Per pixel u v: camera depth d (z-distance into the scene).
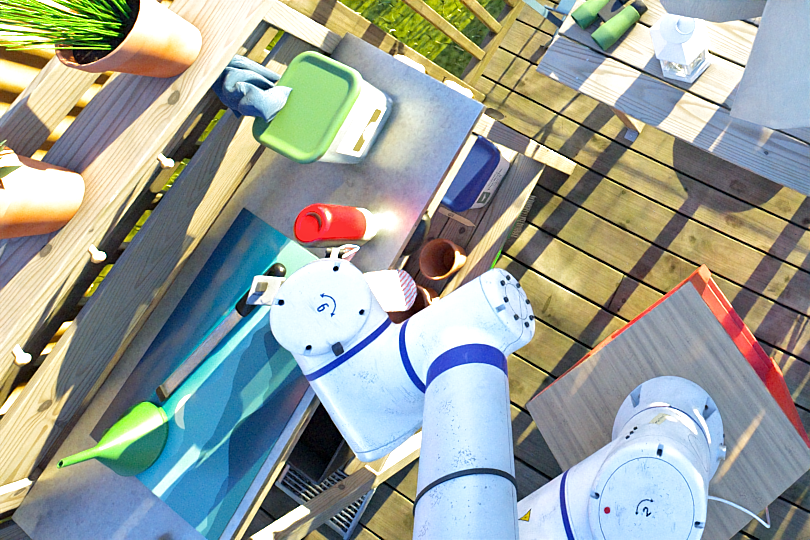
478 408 0.479
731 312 1.512
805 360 1.595
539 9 1.512
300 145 0.887
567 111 1.908
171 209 0.895
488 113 1.324
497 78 1.963
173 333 0.889
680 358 0.940
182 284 0.926
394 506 1.423
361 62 1.105
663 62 1.121
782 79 0.388
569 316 1.635
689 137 1.138
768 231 1.730
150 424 0.812
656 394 0.865
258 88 0.877
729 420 0.897
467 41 1.731
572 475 0.692
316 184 1.001
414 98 1.070
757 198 1.774
